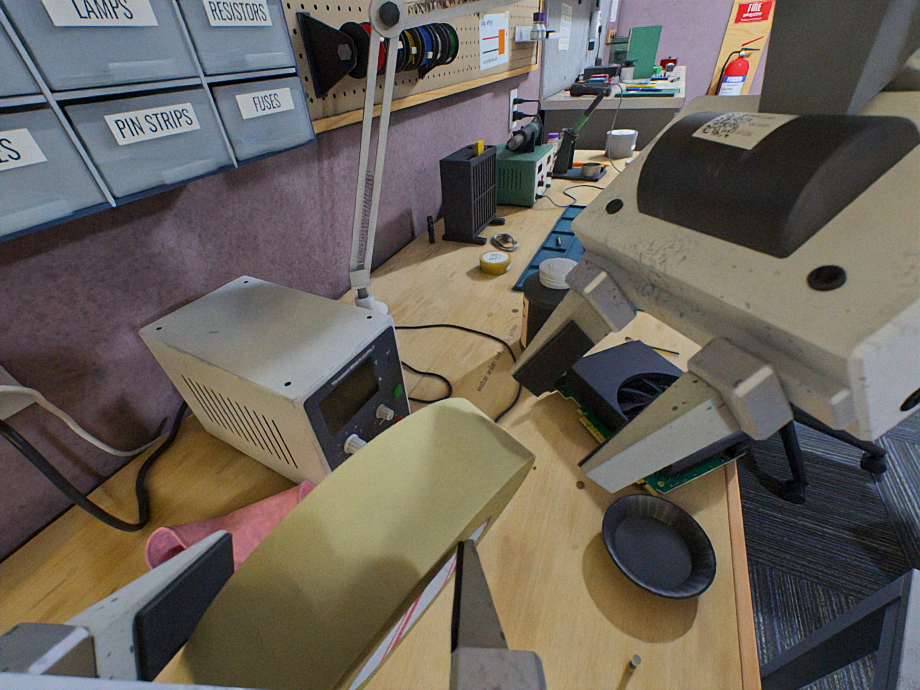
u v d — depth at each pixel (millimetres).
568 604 303
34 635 72
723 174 98
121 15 246
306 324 361
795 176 84
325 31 506
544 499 374
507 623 296
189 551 105
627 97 1483
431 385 510
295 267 619
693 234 111
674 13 2802
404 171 834
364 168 527
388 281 748
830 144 81
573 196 1070
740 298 93
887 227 80
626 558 323
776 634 876
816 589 939
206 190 469
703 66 2897
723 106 130
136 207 408
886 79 90
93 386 408
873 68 87
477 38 951
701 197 104
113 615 81
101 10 237
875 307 75
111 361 418
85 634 74
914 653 350
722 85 2805
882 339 72
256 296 410
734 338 104
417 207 914
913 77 90
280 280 598
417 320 634
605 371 445
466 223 833
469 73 952
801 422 1217
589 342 152
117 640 81
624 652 278
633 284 135
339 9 559
